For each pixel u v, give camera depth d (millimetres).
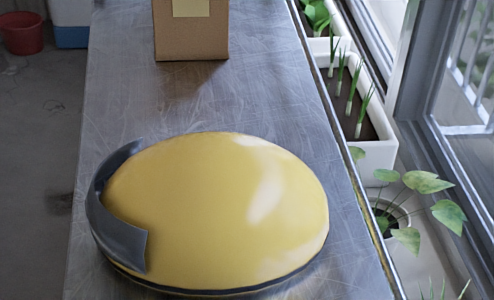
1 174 3206
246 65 1120
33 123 3514
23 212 3016
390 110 1953
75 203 861
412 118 1799
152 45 1162
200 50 1116
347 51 2136
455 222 1410
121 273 775
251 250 716
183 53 1117
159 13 1064
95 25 1209
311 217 748
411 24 1755
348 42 2112
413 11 1738
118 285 761
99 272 775
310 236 752
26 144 3382
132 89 1059
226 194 706
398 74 1870
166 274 731
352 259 798
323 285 767
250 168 723
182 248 710
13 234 2914
